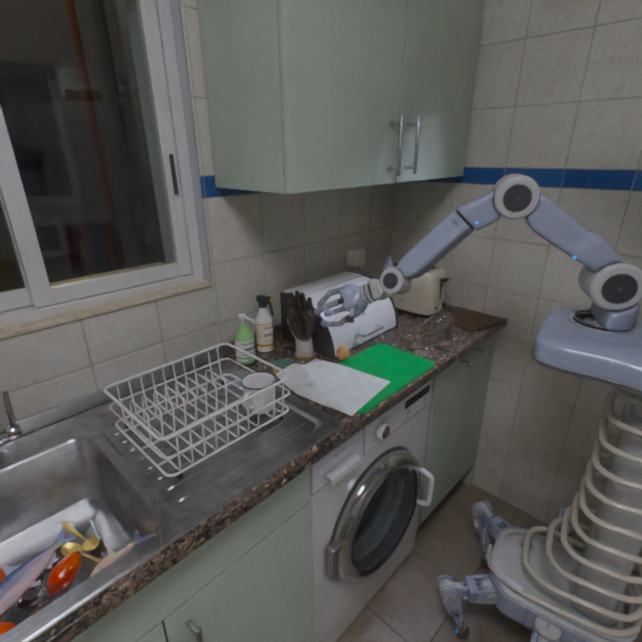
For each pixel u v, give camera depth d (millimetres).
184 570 818
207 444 1022
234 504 844
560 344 960
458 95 1513
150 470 941
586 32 1325
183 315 1312
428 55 1328
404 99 1298
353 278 1669
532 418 1797
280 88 987
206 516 813
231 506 839
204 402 1146
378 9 1122
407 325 1687
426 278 1698
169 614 819
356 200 1768
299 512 1053
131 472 927
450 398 1593
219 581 901
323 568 1236
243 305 1474
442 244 1057
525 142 1522
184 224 1292
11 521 972
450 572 1678
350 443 1159
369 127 1215
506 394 1848
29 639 618
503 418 1891
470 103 1587
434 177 1539
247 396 1044
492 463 1997
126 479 911
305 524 1087
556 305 1604
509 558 1422
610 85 1320
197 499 862
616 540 1133
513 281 1689
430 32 1306
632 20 1248
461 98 1533
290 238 1553
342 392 1218
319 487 1102
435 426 1557
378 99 1212
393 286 1123
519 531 1502
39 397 1075
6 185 960
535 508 1909
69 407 1118
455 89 1489
